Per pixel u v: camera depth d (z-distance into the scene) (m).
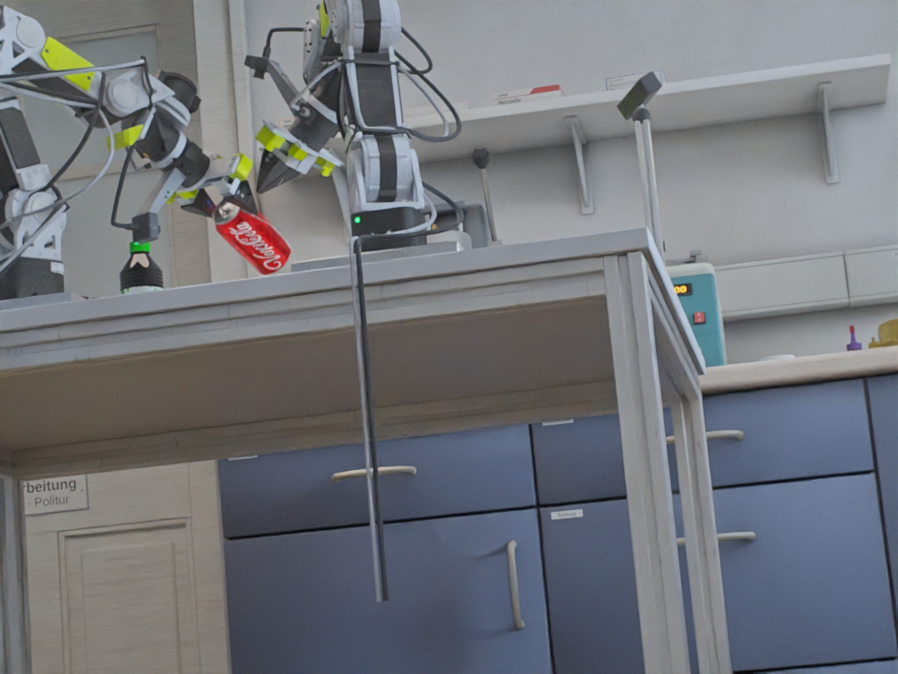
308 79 2.796
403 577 3.301
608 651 3.226
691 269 3.560
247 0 4.238
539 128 3.940
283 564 3.338
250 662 3.318
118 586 4.277
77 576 4.306
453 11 4.157
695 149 4.018
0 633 3.219
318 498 3.351
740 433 3.232
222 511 3.374
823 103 3.909
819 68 3.754
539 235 4.040
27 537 4.326
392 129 2.466
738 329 3.939
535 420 3.141
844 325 3.906
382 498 3.333
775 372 3.241
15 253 2.418
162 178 2.723
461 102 3.933
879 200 3.938
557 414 3.107
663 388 2.944
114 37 4.522
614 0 4.103
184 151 2.720
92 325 2.403
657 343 2.656
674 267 3.570
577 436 3.297
